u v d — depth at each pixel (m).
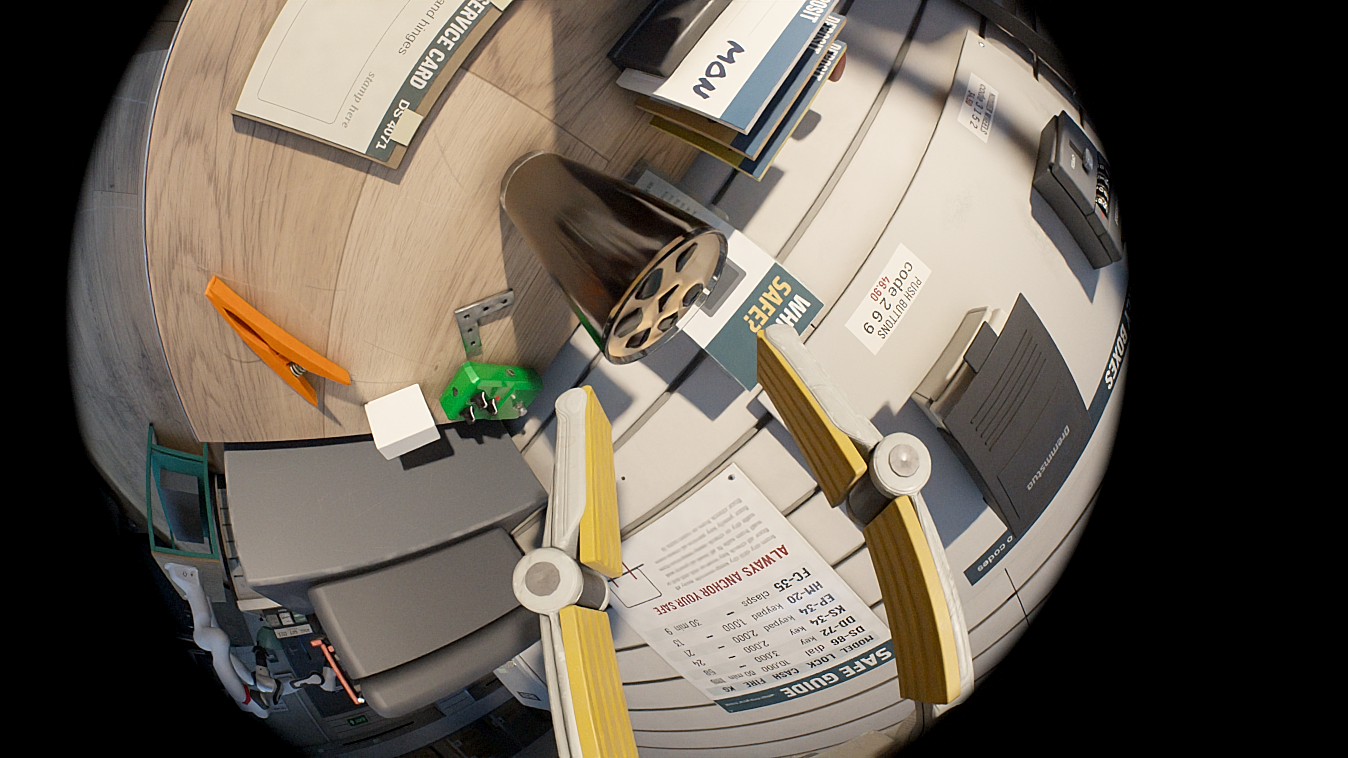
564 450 0.086
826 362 0.244
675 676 0.285
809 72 0.142
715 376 0.327
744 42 0.142
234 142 0.075
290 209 0.125
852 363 0.229
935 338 0.178
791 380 0.080
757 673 0.212
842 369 0.234
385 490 0.278
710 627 0.273
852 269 0.247
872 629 0.148
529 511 0.415
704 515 0.309
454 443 0.398
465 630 0.203
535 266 0.304
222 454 0.761
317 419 0.228
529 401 0.403
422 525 0.274
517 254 0.279
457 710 1.428
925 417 0.176
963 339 0.143
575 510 0.068
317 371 0.188
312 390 0.203
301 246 0.144
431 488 0.320
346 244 0.167
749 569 0.266
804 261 0.278
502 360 0.371
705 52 0.158
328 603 0.139
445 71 0.136
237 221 0.100
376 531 0.232
